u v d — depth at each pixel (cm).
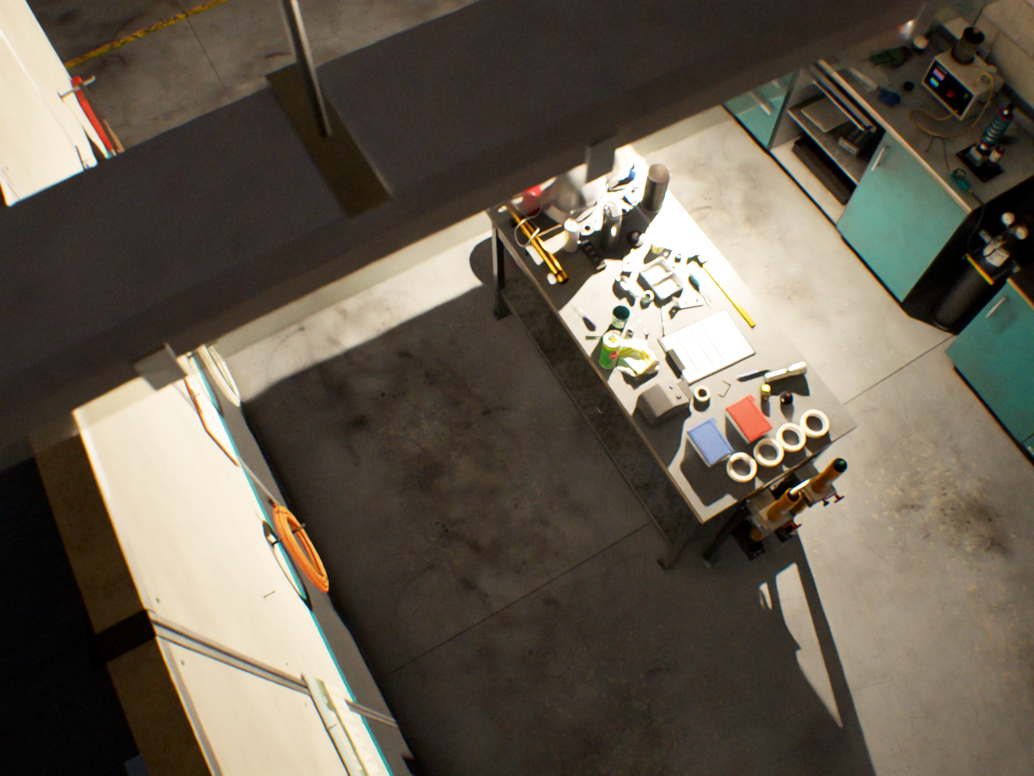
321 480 389.4
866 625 357.8
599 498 384.9
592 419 374.6
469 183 51.9
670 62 54.8
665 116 56.4
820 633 356.7
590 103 53.1
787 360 318.8
